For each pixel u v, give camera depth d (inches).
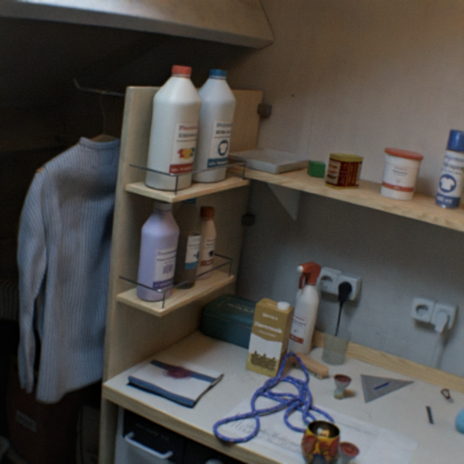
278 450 53.35
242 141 73.19
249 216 77.88
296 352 72.28
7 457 90.24
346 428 58.07
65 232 56.70
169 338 69.70
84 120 89.47
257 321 65.40
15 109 84.42
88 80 84.91
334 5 68.96
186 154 55.50
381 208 60.00
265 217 78.25
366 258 72.87
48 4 41.75
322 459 50.67
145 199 59.11
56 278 55.09
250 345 66.33
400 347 72.72
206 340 72.68
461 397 66.37
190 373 63.68
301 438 55.60
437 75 65.01
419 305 69.69
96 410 79.45
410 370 69.85
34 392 84.61
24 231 51.41
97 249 60.40
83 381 62.84
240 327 71.62
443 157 66.42
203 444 57.79
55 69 75.27
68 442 87.15
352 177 63.65
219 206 72.28
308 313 70.76
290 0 71.36
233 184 62.80
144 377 61.41
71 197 56.13
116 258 57.40
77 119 90.09
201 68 78.73
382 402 63.70
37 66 71.69
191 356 68.34
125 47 76.98
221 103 58.63
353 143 71.10
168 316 68.32
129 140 54.65
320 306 76.82
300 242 76.58
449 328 67.76
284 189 70.75
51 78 78.07
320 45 70.73
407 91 66.96
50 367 56.83
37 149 86.81
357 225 72.68
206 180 60.50
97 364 64.10
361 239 72.75
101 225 59.82
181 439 58.82
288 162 73.87
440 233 68.10
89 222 58.67
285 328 64.40
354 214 72.62
